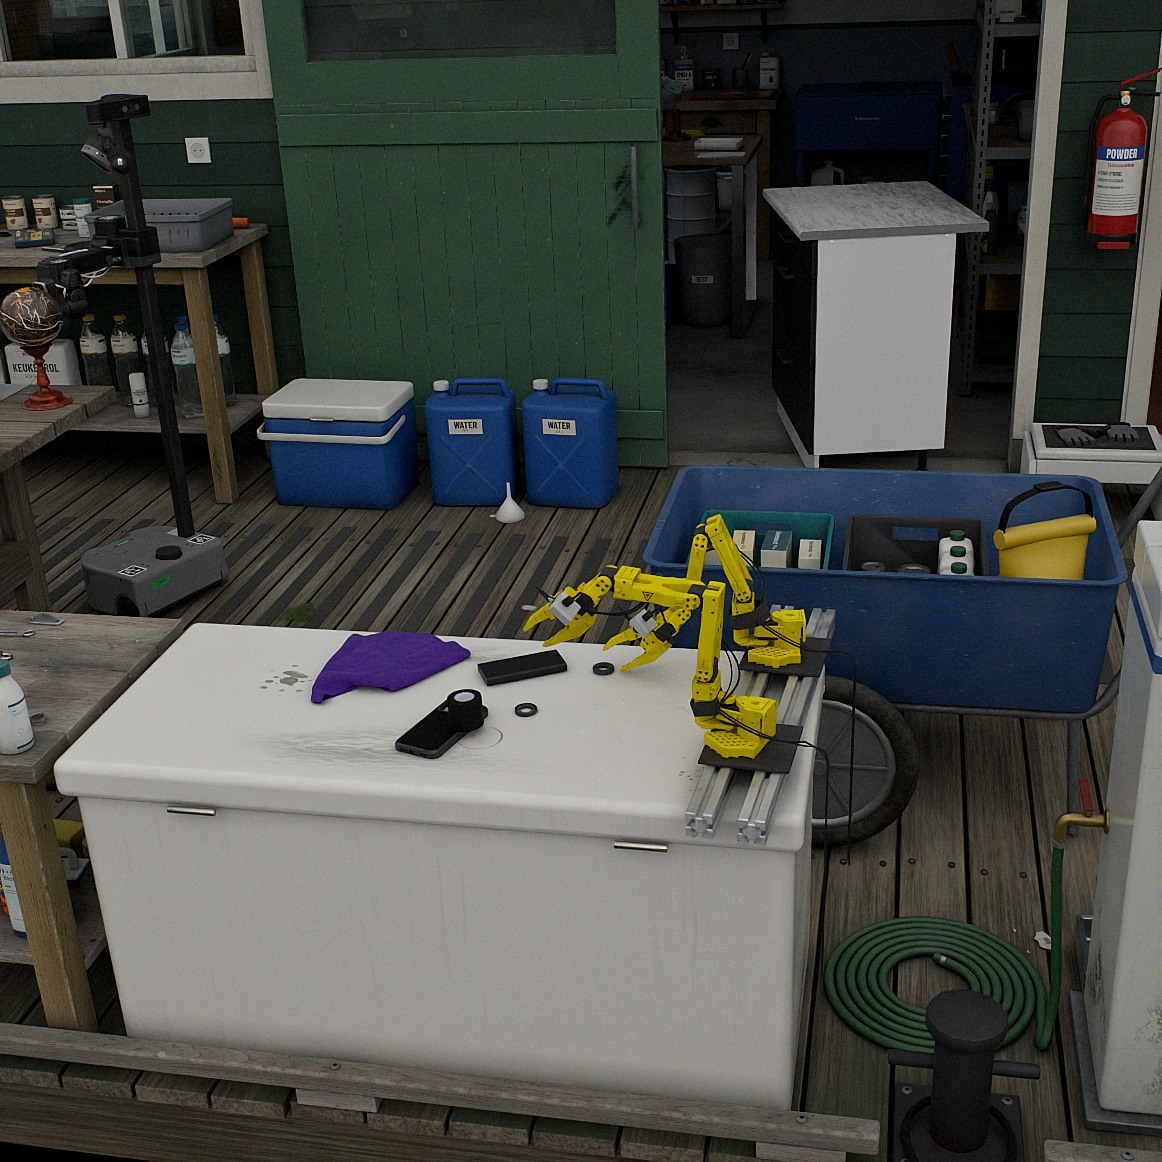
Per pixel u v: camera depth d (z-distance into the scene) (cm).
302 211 518.3
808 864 270.2
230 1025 260.2
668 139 703.8
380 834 237.1
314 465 505.2
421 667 265.0
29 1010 280.3
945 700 307.7
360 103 499.2
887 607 300.4
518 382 528.2
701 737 241.3
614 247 502.1
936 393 502.1
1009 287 627.1
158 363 426.2
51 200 532.8
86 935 273.0
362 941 246.8
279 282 536.9
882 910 296.6
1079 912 293.4
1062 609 293.2
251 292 533.1
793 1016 242.8
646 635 256.8
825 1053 260.6
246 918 249.6
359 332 532.3
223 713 255.1
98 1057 258.7
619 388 521.8
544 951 240.2
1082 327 488.7
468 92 490.8
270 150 518.0
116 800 244.9
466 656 269.3
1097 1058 246.5
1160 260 474.8
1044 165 470.5
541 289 512.9
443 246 513.5
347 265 523.1
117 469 556.4
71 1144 277.6
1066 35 454.9
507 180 500.0
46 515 515.2
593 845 230.0
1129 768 227.5
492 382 498.8
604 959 238.5
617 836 226.5
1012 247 595.2
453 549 473.3
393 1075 249.1
